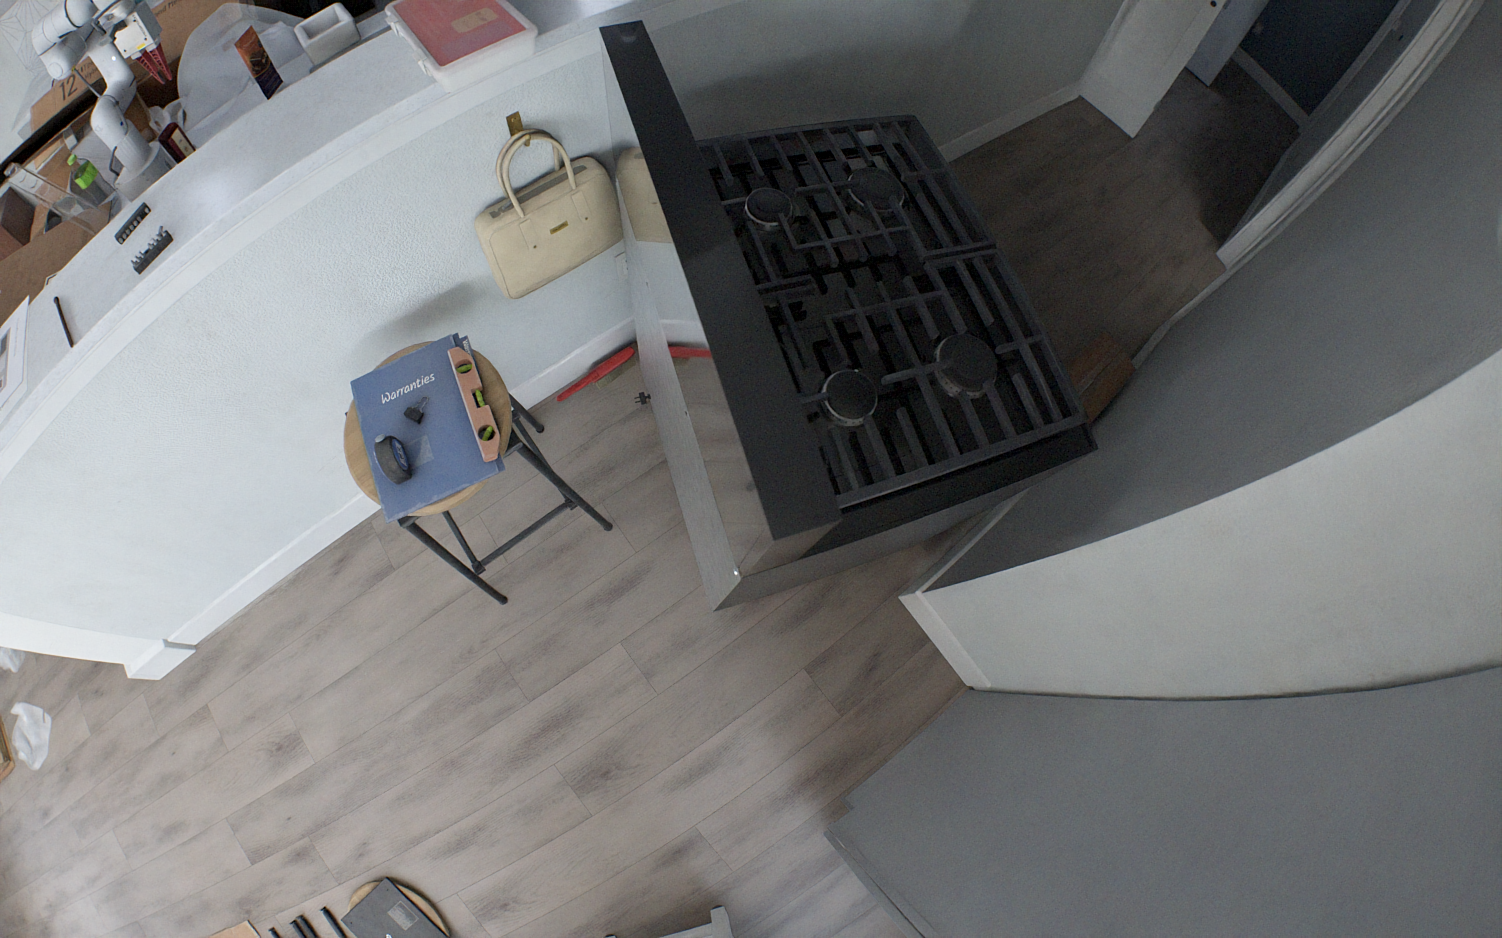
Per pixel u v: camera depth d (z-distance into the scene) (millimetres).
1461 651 243
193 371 844
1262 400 634
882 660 1586
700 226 625
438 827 1349
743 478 573
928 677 1569
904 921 746
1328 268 703
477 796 1395
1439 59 486
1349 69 2202
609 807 1411
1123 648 856
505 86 855
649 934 1271
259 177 681
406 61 771
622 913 1293
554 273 1189
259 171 686
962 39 1557
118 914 969
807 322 918
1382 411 326
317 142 704
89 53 668
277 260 827
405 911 1203
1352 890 196
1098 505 952
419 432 997
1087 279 2116
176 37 1434
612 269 1529
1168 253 2221
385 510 943
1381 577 354
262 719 1404
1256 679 582
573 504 1441
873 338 858
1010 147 2369
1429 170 427
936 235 998
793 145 1060
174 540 1097
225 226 672
